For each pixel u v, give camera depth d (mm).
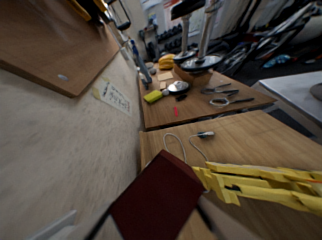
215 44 1675
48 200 75
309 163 137
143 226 51
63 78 115
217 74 393
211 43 1714
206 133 206
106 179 132
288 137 165
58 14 152
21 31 92
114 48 418
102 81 227
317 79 292
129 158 209
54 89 107
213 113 268
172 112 324
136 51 369
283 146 159
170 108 342
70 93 118
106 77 255
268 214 119
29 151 75
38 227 65
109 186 132
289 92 293
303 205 77
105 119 183
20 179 66
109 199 125
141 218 53
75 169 101
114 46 433
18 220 60
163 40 2346
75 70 140
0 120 68
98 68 209
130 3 1687
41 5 127
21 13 98
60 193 83
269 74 1222
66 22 164
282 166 144
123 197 61
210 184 115
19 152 70
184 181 59
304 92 278
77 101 137
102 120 173
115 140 187
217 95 311
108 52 318
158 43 2204
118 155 177
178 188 58
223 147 187
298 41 1253
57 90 109
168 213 52
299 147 152
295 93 284
